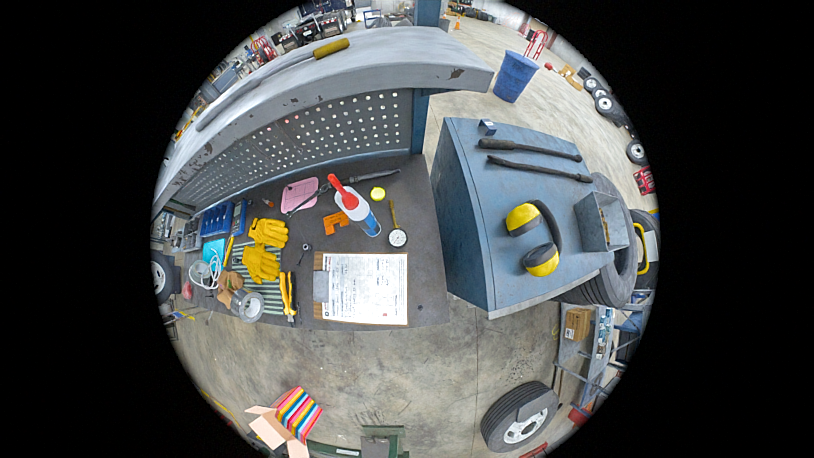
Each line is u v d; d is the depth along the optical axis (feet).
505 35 12.987
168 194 0.318
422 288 1.498
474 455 2.652
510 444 2.098
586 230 1.029
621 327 1.941
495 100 5.935
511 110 5.806
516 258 1.090
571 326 3.194
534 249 1.047
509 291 1.041
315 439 2.861
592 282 1.689
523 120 5.675
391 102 1.141
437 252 1.565
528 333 3.835
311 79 0.285
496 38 10.844
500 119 5.574
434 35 0.379
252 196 1.733
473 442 2.891
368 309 1.445
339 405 3.387
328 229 1.583
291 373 3.571
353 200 1.017
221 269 1.499
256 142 1.117
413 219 1.631
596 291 1.631
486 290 1.051
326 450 2.512
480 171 1.237
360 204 1.096
